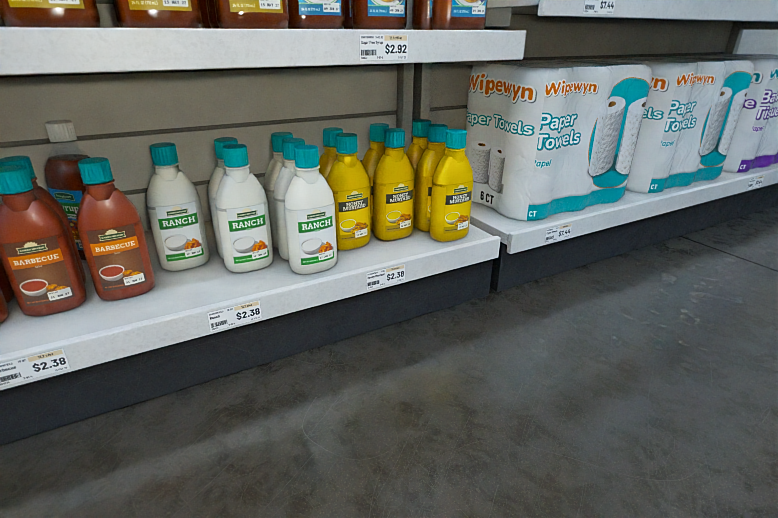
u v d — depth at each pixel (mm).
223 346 674
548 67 834
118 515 496
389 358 735
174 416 623
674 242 1145
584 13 736
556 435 597
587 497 518
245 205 680
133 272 640
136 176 828
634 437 595
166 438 589
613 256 1072
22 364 537
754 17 953
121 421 614
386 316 804
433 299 844
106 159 590
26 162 592
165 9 500
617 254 1076
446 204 796
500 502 512
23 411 575
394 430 603
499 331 803
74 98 743
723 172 1254
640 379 694
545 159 869
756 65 1148
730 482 537
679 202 1087
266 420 617
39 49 439
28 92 713
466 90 1092
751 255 1081
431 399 654
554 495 520
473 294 890
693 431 605
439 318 838
